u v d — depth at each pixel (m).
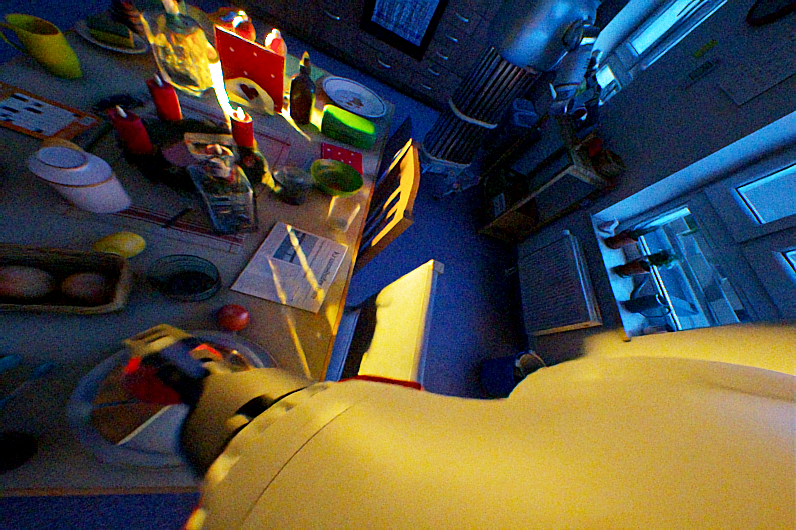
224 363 0.171
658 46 1.866
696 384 0.065
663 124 1.472
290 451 0.068
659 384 0.067
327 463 0.061
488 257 2.123
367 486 0.053
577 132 1.679
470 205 2.316
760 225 1.156
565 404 0.067
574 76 1.250
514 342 1.855
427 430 0.065
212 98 0.761
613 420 0.053
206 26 0.872
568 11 1.125
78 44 0.667
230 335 0.523
